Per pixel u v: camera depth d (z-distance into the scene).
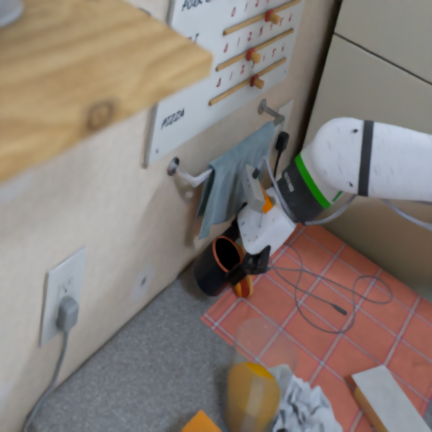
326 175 1.055
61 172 0.924
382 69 1.552
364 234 1.676
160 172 1.187
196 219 1.288
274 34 1.379
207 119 1.246
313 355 1.327
